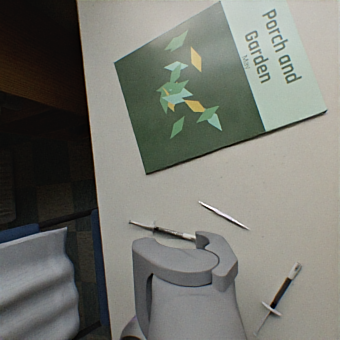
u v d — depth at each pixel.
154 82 0.376
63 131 1.290
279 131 0.316
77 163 1.395
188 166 0.363
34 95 0.704
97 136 0.425
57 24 0.822
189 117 0.356
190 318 0.131
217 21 0.338
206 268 0.170
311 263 0.305
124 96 0.397
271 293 0.323
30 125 1.107
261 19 0.317
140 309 0.214
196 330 0.122
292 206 0.312
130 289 0.405
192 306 0.141
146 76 0.381
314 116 0.301
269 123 0.315
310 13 0.300
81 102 0.891
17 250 0.550
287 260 0.315
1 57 0.624
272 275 0.322
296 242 0.311
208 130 0.346
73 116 1.041
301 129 0.306
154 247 0.213
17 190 1.588
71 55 0.869
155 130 0.377
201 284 0.166
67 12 0.815
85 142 1.370
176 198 0.371
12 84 0.644
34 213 1.533
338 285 0.294
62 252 0.681
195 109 0.352
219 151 0.345
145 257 0.196
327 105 0.295
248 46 0.323
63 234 0.680
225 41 0.335
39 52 0.738
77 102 0.871
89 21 0.427
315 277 0.303
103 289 0.758
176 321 0.132
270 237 0.322
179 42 0.360
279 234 0.318
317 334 0.304
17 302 0.534
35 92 0.709
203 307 0.140
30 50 0.709
